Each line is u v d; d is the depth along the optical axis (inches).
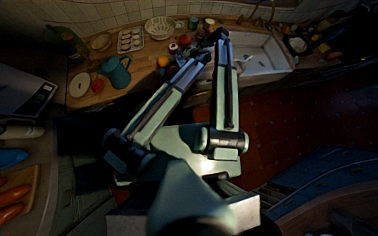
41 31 28.67
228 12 39.64
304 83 76.33
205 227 2.72
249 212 11.36
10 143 24.76
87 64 31.56
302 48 41.37
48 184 23.51
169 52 35.17
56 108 27.73
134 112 49.24
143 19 35.56
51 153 25.05
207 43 27.94
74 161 32.62
